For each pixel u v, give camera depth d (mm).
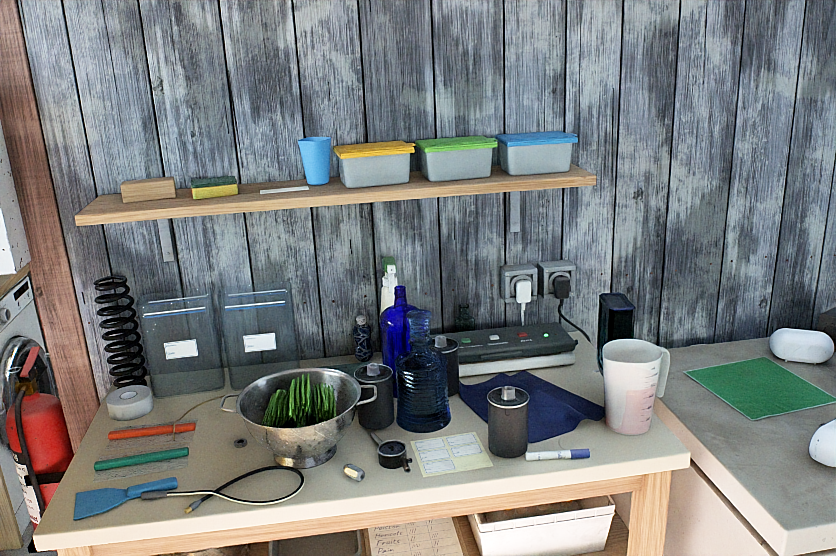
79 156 1582
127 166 1605
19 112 1529
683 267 1903
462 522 1689
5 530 2477
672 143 1788
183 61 1553
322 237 1728
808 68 1777
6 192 1531
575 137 1580
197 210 1463
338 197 1499
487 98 1681
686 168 1813
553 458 1348
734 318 1981
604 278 1878
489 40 1639
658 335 1963
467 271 1814
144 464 1390
